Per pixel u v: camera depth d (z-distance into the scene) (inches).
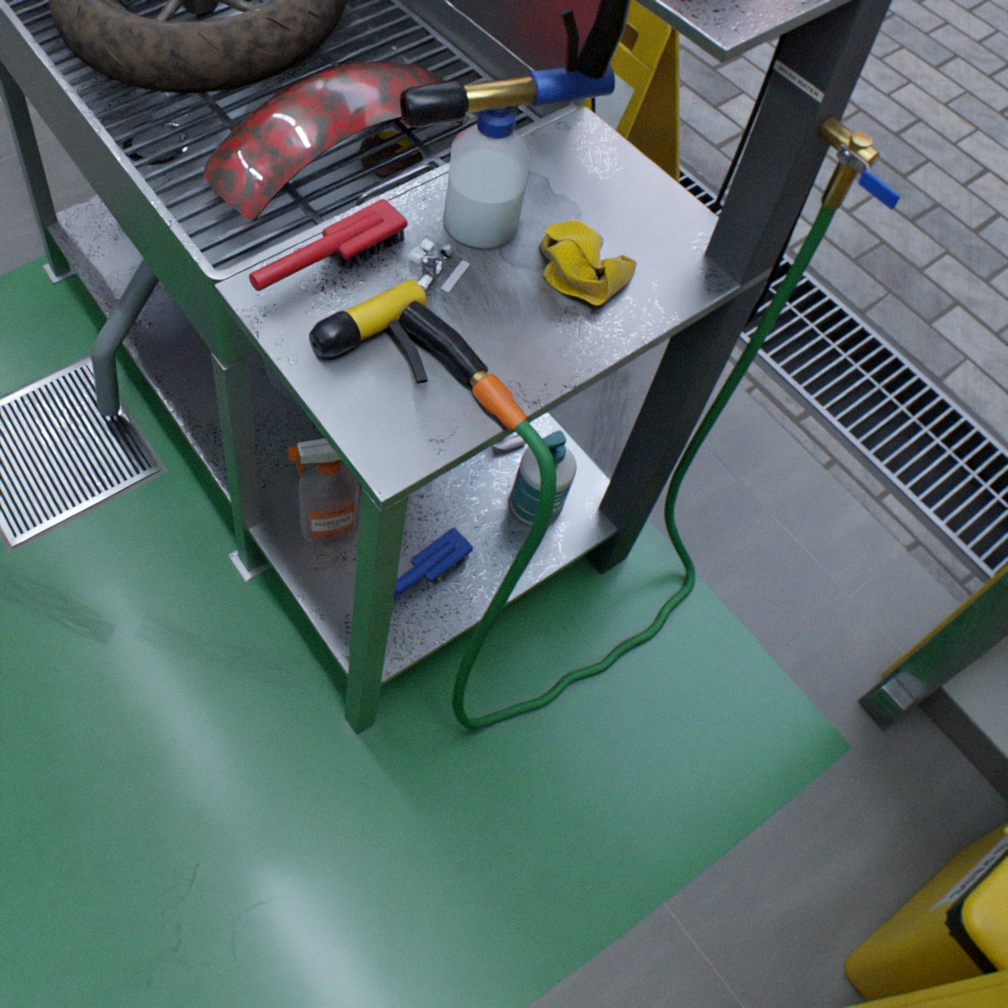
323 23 59.71
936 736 61.32
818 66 37.59
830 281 84.62
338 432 43.23
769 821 59.31
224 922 58.19
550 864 58.98
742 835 58.94
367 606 49.45
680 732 63.18
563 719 64.34
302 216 59.26
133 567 72.74
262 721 65.59
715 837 59.04
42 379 83.10
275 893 59.06
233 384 55.00
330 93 53.64
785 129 40.39
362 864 59.80
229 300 47.82
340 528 65.24
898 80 99.83
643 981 54.52
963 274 84.21
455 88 43.00
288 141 53.05
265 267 46.54
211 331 52.44
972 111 96.64
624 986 54.46
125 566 72.82
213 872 60.00
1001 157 92.50
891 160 92.97
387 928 57.45
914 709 62.55
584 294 46.41
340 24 69.88
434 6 62.07
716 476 74.21
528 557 45.17
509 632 68.19
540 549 65.24
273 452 70.81
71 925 58.43
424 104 42.79
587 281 45.47
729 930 55.73
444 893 58.44
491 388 42.69
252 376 74.72
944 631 53.99
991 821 57.71
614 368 44.82
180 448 78.49
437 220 50.11
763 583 68.88
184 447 78.52
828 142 39.68
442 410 43.58
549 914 57.24
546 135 53.32
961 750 60.42
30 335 85.83
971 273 84.23
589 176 51.38
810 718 62.90
